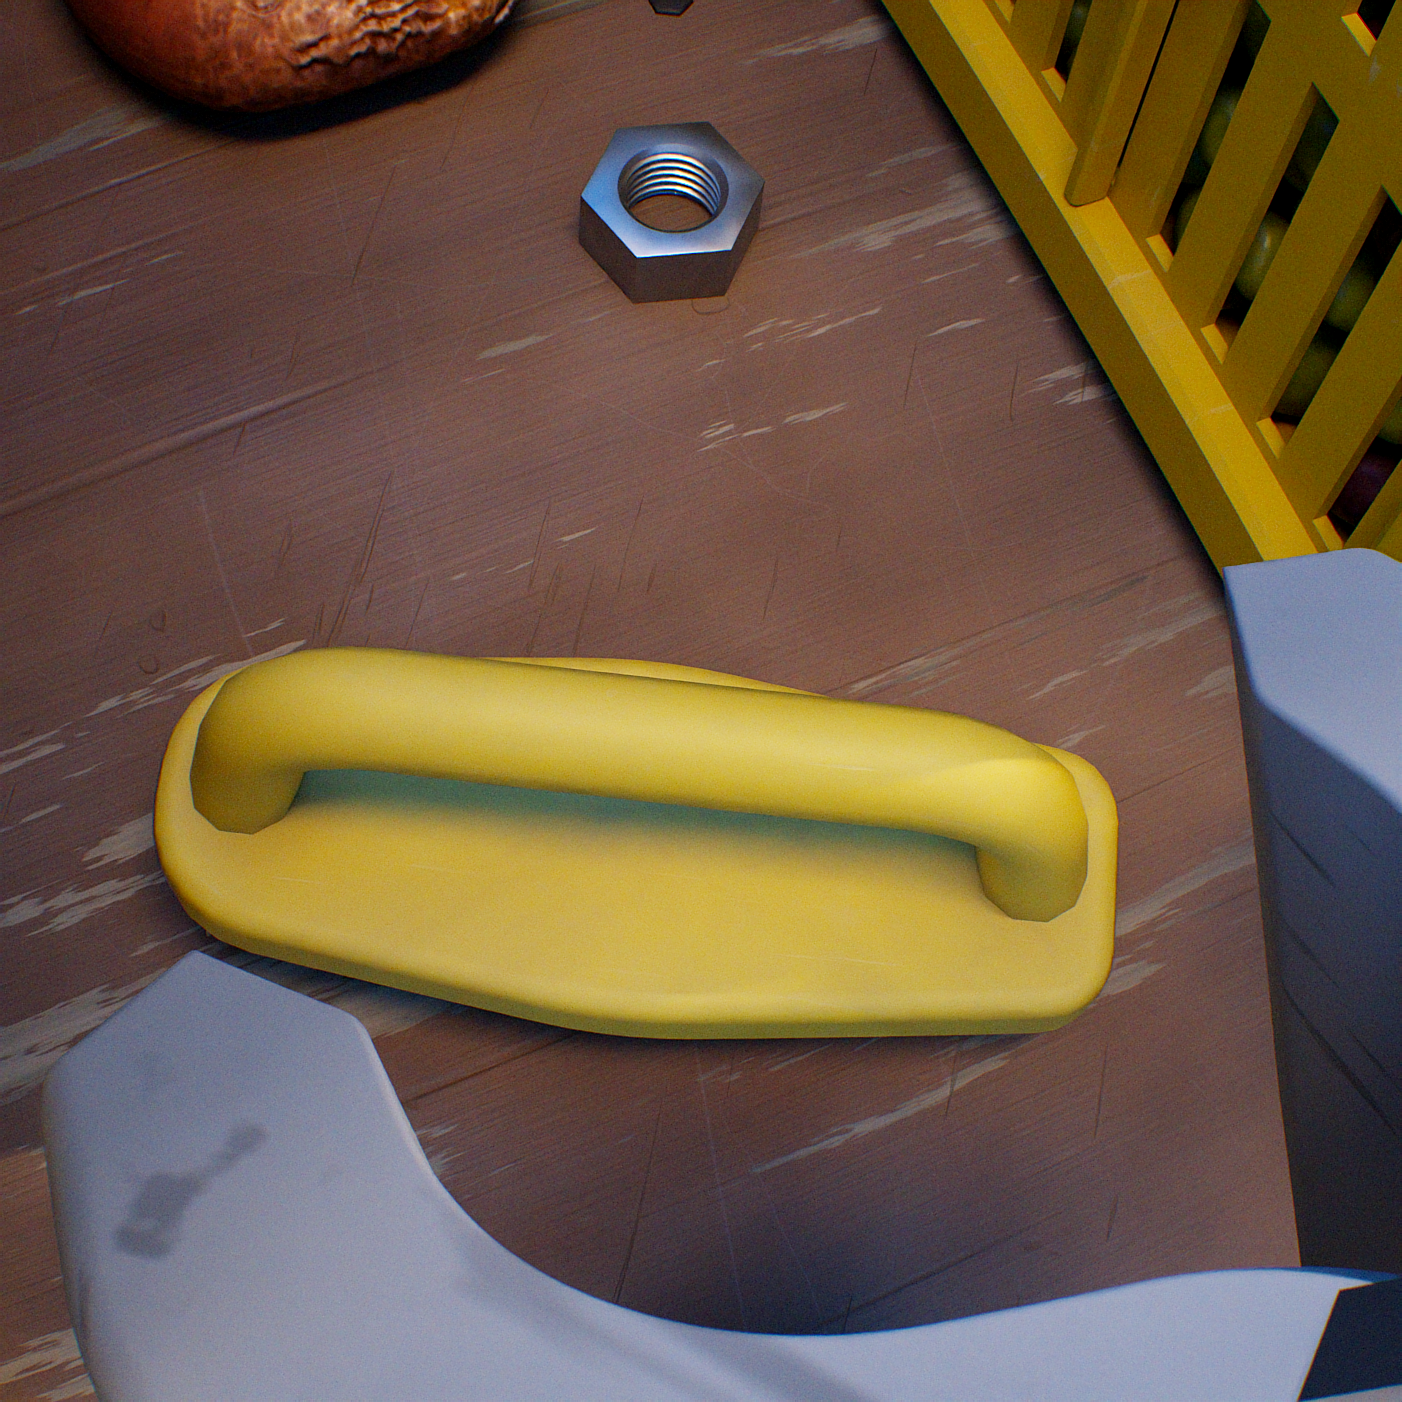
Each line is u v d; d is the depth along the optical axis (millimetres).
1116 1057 387
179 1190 142
